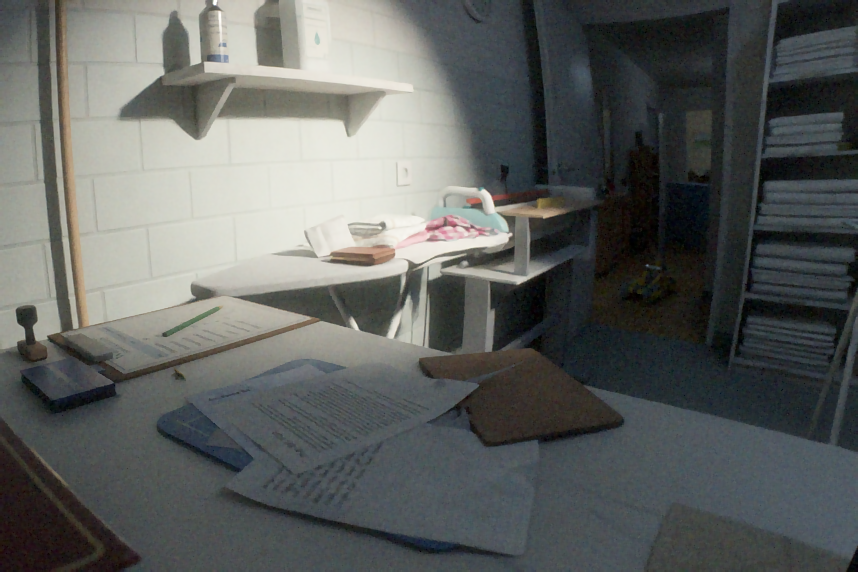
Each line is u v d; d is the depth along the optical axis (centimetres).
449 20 194.1
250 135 141.1
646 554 23.5
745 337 205.9
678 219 561.2
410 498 34.1
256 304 88.0
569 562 24.8
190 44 126.7
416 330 199.1
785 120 181.5
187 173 131.4
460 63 200.9
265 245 148.7
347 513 33.4
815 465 28.0
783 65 179.0
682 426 35.8
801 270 184.9
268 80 125.5
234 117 137.6
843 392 113.0
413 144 184.8
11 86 102.8
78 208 115.7
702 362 228.2
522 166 245.0
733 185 225.6
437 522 31.0
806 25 188.4
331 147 159.8
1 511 24.7
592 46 441.5
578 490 31.5
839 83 183.5
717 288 240.3
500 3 222.6
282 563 29.7
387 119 174.6
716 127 307.6
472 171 212.8
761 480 27.3
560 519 29.0
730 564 21.1
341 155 162.7
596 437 37.8
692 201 536.3
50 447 45.2
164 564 30.1
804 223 181.3
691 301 335.2
